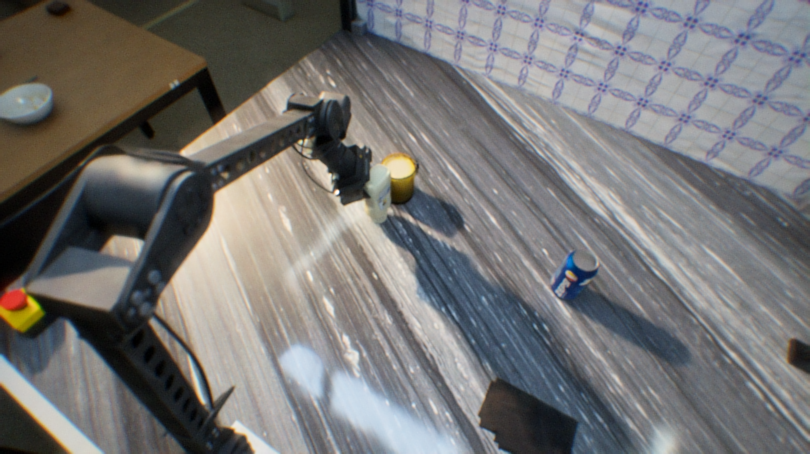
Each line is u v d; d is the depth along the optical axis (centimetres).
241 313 85.0
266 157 51.7
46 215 102.4
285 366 79.3
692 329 85.4
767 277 92.7
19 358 78.7
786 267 94.2
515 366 80.4
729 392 78.5
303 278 89.8
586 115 121.0
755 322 86.6
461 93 125.3
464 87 127.0
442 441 72.8
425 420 74.6
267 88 124.5
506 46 119.3
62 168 118.1
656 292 89.9
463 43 126.1
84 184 32.5
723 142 105.5
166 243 32.3
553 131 117.2
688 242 97.4
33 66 136.3
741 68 92.3
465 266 92.4
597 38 104.5
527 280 90.8
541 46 113.8
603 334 84.4
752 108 96.6
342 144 78.5
